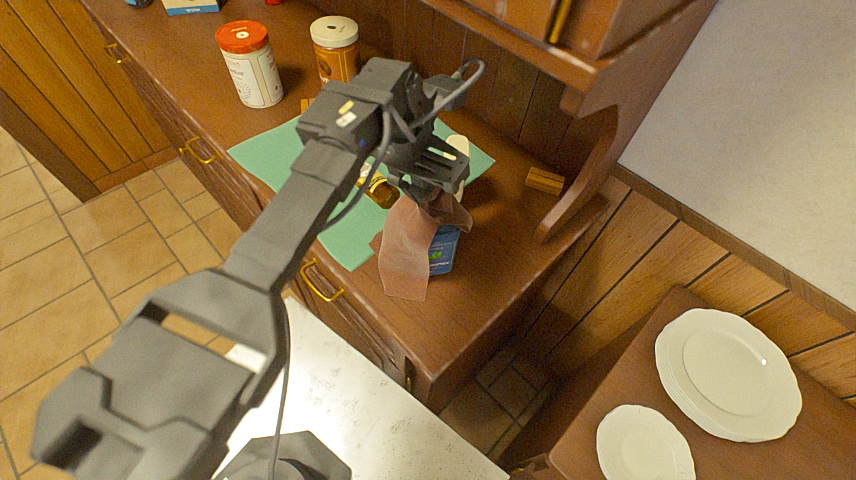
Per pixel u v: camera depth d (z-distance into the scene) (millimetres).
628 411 631
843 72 472
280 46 1052
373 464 592
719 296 757
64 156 1646
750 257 670
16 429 1297
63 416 213
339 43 823
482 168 840
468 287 679
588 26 318
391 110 347
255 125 876
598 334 1105
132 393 228
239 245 288
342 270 684
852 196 531
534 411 1420
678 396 641
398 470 590
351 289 666
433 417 634
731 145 602
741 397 641
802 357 704
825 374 691
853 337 624
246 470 510
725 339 697
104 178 1822
